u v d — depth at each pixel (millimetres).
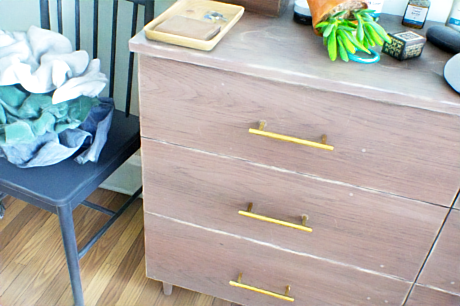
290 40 986
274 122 942
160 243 1251
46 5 1399
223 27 1007
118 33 1465
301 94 891
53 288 1452
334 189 993
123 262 1557
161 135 1043
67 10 1470
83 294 1443
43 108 1164
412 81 866
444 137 859
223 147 1013
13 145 1192
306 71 866
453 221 955
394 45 939
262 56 907
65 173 1203
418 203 954
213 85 934
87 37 1505
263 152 991
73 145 1201
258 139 976
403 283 1088
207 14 1059
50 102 1156
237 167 1033
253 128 920
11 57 1115
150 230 1233
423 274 1056
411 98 823
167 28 929
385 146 903
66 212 1157
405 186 940
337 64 903
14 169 1200
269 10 1091
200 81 937
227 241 1174
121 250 1599
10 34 1190
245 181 1049
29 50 1173
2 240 1594
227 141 1001
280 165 998
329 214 1035
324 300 1196
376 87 834
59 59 1088
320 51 949
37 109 1166
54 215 1710
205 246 1208
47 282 1469
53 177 1186
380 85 842
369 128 891
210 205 1121
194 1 1098
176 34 919
